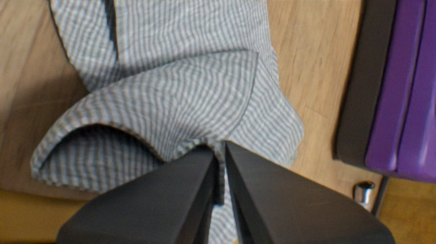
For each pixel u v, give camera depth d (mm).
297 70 239
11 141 105
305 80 248
